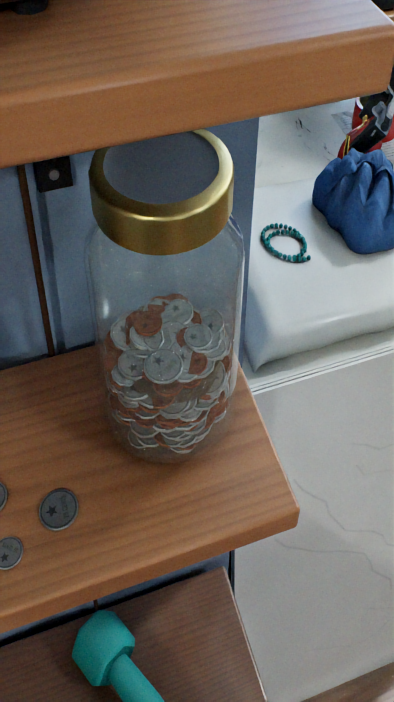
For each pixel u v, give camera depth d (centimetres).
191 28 19.4
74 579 36.9
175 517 39.4
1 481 40.8
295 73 19.4
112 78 17.7
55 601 36.6
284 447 92.5
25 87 17.2
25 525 39.0
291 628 118.8
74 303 46.9
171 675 67.3
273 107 19.8
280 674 126.2
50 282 45.1
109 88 17.7
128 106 18.2
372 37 19.5
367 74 20.2
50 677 67.1
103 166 32.7
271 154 122.4
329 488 101.0
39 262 42.1
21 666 67.7
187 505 39.9
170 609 71.5
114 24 19.5
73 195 41.6
